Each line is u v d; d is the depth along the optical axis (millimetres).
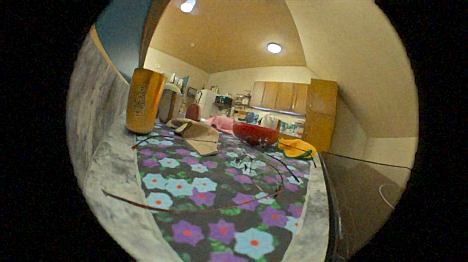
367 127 1263
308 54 1897
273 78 3093
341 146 1817
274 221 56
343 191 77
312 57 1850
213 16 1463
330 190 93
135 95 119
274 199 87
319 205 72
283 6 988
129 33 81
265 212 67
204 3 1096
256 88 3015
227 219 54
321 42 1165
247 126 282
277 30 1608
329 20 629
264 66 3299
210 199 72
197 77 4542
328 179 124
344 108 1870
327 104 1680
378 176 85
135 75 114
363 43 426
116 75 86
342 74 1283
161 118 287
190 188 78
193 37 2203
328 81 1677
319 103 1778
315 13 709
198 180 95
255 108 3325
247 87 3603
